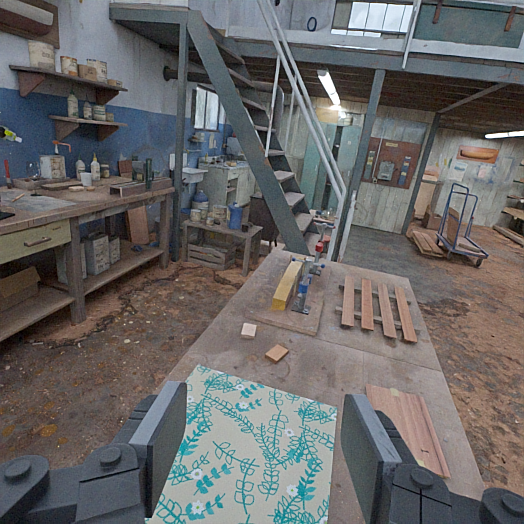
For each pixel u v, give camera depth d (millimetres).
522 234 7891
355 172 3565
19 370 1852
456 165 8190
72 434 1535
